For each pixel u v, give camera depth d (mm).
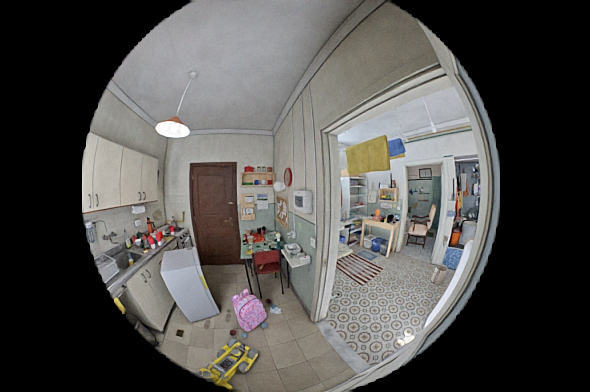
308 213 1102
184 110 1122
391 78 272
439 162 1139
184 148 1744
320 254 869
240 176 2177
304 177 1169
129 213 647
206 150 1925
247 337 602
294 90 1162
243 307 790
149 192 960
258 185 2106
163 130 599
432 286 605
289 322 882
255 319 794
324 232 857
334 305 1093
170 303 564
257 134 2283
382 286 1179
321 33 415
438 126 990
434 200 2176
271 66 792
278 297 1327
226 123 1805
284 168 1767
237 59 637
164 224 1498
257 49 571
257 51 593
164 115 1013
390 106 413
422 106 838
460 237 641
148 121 870
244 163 2203
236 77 864
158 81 444
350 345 435
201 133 1854
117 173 374
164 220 1520
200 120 1509
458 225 872
